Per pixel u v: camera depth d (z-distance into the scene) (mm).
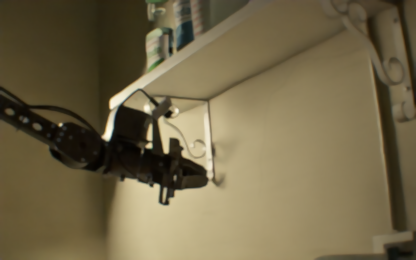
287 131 1078
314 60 1020
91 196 1823
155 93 1241
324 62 998
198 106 1357
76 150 967
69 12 1915
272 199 1107
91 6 1962
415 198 814
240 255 1187
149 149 1021
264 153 1135
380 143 880
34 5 1854
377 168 883
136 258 1614
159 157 1014
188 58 1043
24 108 960
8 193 1687
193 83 1192
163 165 1009
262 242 1126
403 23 845
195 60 1057
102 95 1884
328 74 988
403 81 839
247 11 882
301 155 1041
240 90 1214
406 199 829
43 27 1856
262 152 1141
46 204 1742
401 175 840
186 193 1387
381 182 874
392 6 851
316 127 1010
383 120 872
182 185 985
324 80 996
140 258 1591
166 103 985
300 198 1037
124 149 1010
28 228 1696
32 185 1732
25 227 1692
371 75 901
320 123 1001
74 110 1854
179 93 1255
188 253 1368
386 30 875
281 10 862
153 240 1526
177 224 1419
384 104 876
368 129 903
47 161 1773
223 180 1254
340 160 955
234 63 1088
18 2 1826
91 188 1828
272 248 1098
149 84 1176
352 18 905
